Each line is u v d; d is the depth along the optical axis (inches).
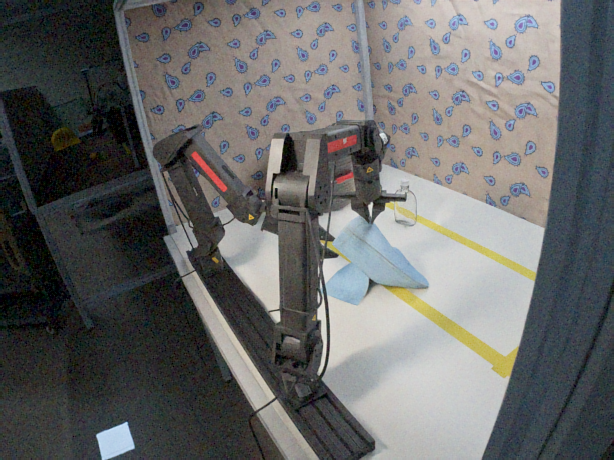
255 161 61.98
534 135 42.19
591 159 3.87
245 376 31.92
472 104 48.91
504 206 50.18
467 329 32.96
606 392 5.92
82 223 155.64
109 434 63.46
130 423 65.86
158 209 155.98
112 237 138.79
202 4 48.64
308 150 22.62
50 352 84.89
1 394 72.13
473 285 38.09
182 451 60.22
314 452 24.60
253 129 59.80
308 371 25.75
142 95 49.67
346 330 35.24
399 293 38.78
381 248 37.69
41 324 95.42
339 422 25.48
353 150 28.17
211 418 66.38
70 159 110.83
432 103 55.29
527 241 43.36
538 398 5.79
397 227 50.32
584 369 4.55
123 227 145.32
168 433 63.73
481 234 46.16
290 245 24.21
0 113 63.63
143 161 90.91
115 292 92.18
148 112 50.98
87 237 142.14
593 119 3.60
